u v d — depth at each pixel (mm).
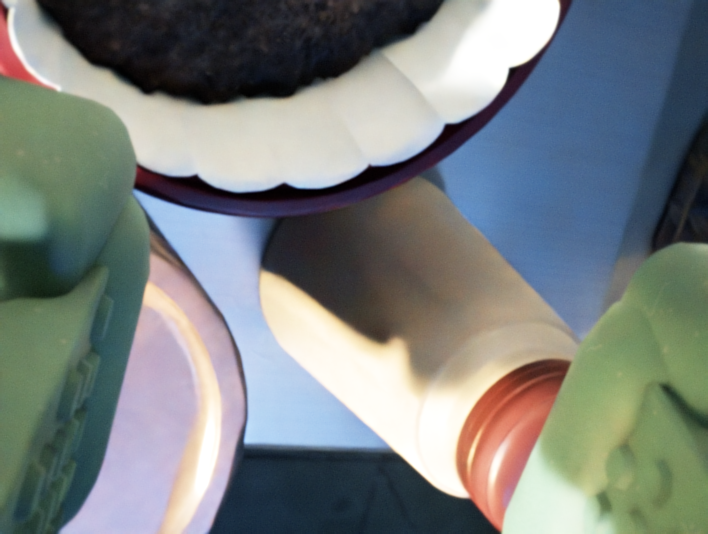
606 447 87
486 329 280
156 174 231
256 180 233
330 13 239
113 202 76
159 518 234
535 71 356
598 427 87
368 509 1551
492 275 299
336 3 239
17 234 70
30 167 71
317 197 245
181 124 233
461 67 248
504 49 246
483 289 292
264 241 342
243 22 233
